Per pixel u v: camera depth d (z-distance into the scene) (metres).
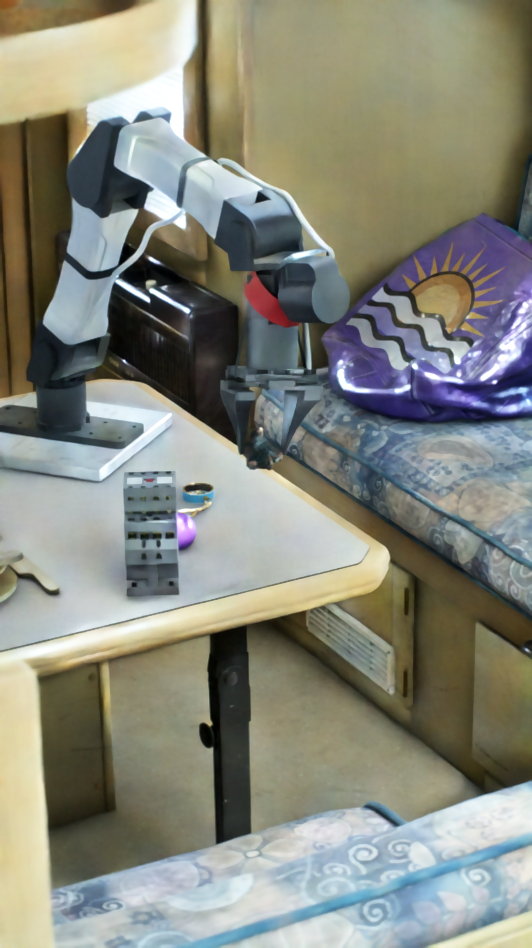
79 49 1.047
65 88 1.047
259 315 2.459
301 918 1.696
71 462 2.738
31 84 1.032
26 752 1.081
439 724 3.456
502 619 3.198
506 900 1.789
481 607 3.242
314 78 3.646
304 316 2.418
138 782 3.407
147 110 2.580
